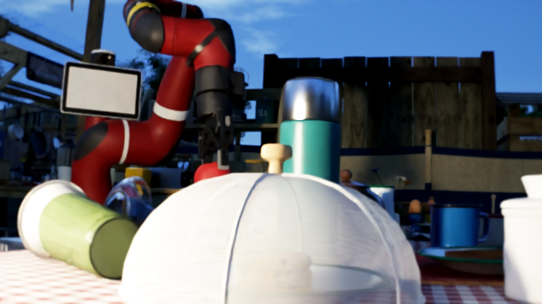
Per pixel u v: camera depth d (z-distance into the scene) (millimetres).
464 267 568
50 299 375
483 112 2717
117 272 490
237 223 357
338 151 696
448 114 2773
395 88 2858
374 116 2874
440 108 2786
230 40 1143
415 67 2817
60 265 560
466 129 2742
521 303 410
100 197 1583
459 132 2750
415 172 2649
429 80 2792
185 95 1582
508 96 2854
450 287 507
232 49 1143
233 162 2846
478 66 2751
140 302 366
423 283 528
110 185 1628
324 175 676
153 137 1602
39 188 572
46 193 561
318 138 676
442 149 2637
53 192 560
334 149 688
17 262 551
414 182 2646
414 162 2654
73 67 1595
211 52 1119
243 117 2742
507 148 2654
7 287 403
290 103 694
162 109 1589
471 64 2762
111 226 482
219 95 1106
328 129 682
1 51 4098
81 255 474
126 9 1364
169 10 1458
